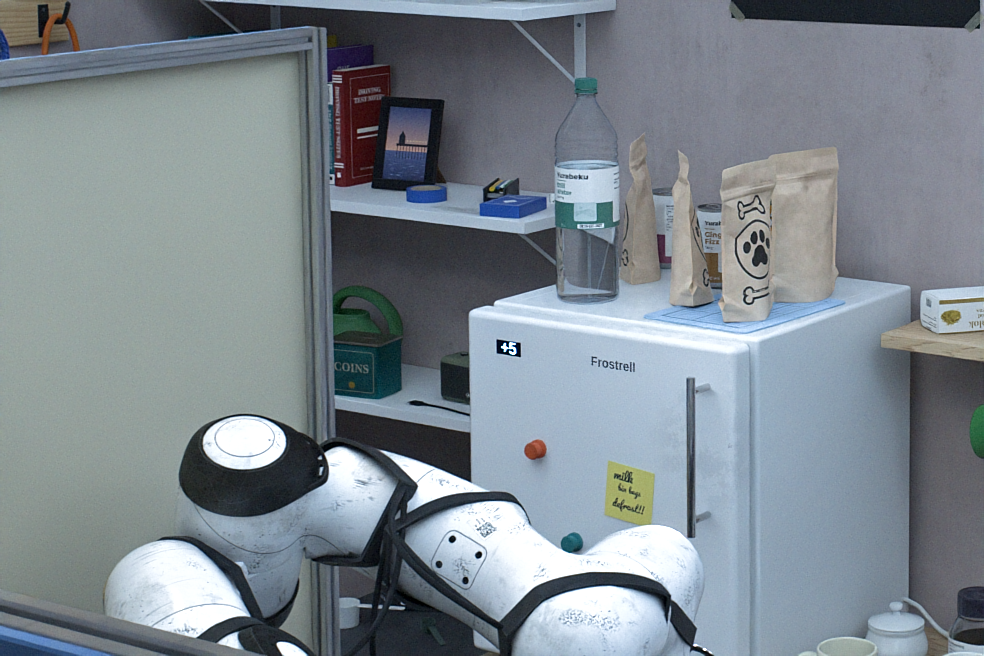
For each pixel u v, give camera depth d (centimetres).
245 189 222.0
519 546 196.2
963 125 330.3
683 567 203.0
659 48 356.4
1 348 198.4
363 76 377.2
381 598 375.8
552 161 369.4
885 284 334.5
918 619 321.7
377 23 385.6
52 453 203.9
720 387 296.8
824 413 315.3
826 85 341.5
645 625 193.0
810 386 311.7
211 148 217.9
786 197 318.2
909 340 318.6
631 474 305.5
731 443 297.0
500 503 201.3
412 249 386.6
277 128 225.2
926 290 325.8
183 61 211.6
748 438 299.4
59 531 205.2
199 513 193.6
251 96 221.9
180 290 215.7
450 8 347.1
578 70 364.3
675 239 317.8
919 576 341.7
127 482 211.6
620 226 363.7
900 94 335.2
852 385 321.3
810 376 311.6
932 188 334.0
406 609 373.2
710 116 352.8
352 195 367.4
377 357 365.2
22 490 201.3
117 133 208.0
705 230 329.7
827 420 316.1
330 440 206.1
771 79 346.4
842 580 322.4
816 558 316.0
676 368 300.1
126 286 210.0
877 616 322.4
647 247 334.4
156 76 211.5
